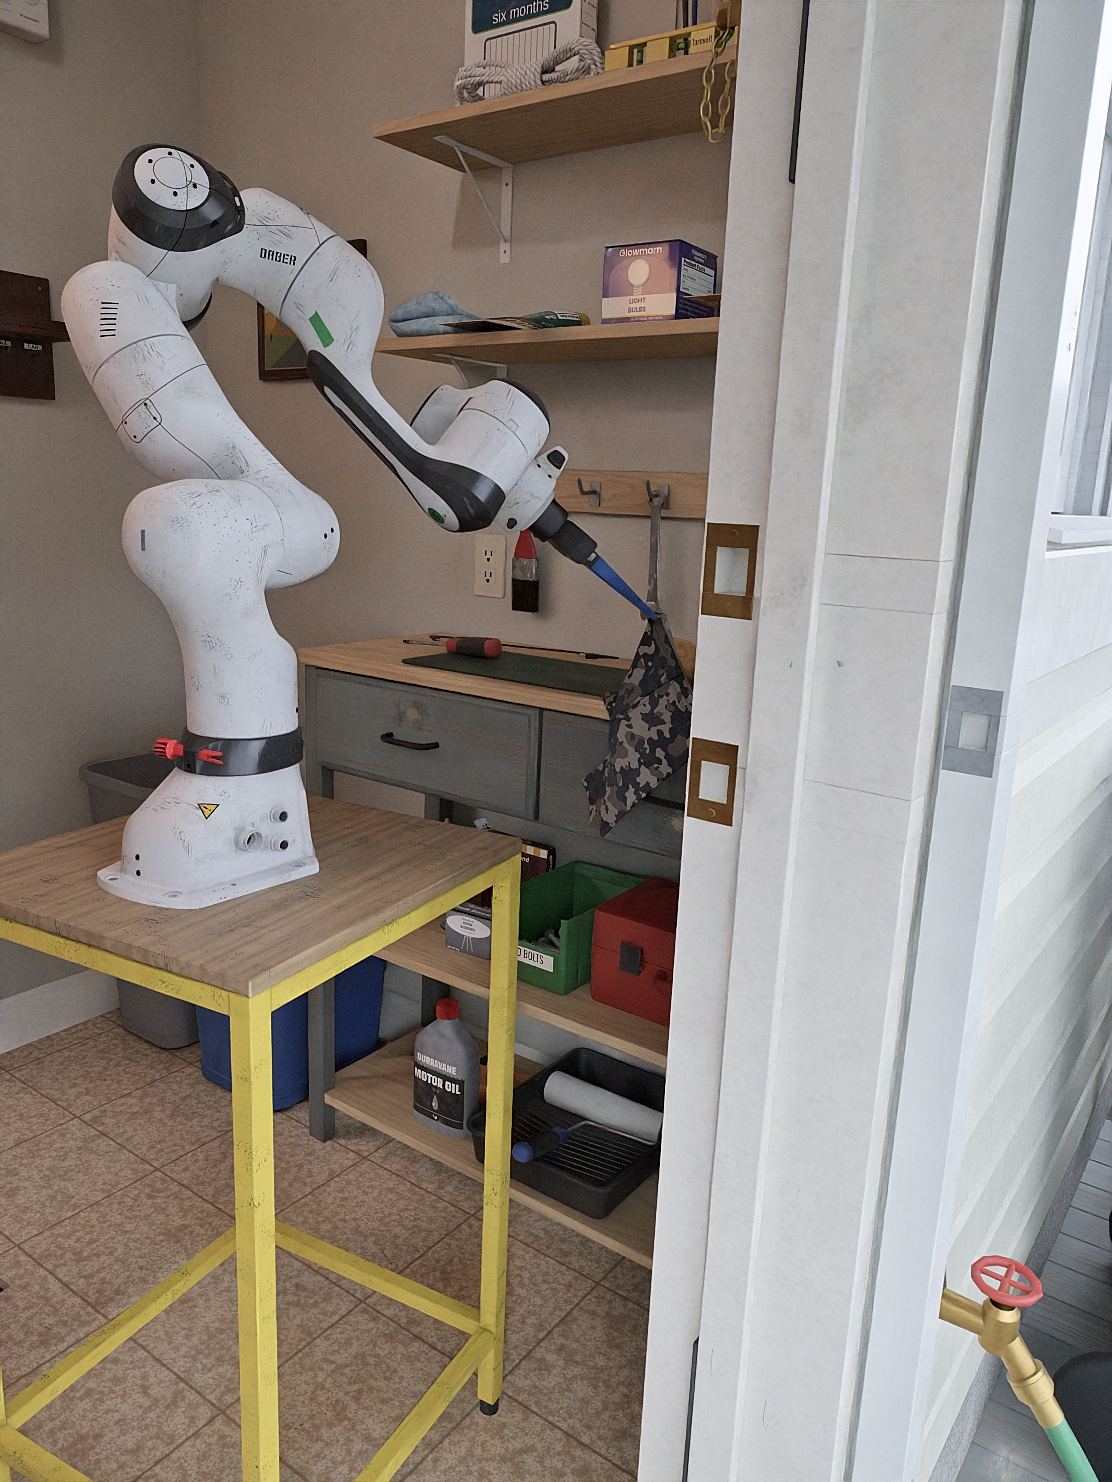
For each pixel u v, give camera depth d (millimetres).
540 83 1581
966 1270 1133
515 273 1853
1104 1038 1844
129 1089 2110
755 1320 829
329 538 1129
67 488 2152
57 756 2228
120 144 2126
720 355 724
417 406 2027
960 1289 1146
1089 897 1425
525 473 1285
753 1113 786
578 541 1301
